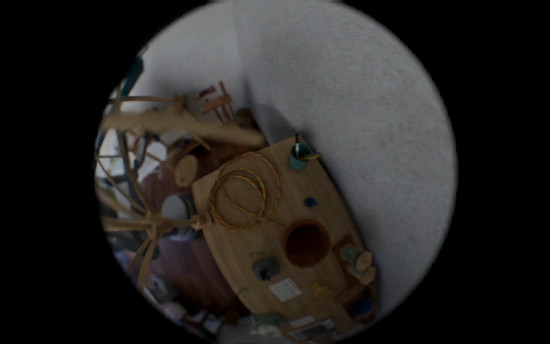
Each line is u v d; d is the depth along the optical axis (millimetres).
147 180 1121
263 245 311
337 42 100
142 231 199
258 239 318
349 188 337
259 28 220
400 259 112
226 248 301
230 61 700
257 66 521
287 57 268
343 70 150
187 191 1090
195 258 796
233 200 365
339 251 274
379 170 194
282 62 311
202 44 369
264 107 849
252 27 238
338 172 368
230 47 545
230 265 277
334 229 325
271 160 422
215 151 1290
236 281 251
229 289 682
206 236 312
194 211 848
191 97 831
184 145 1088
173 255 754
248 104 1382
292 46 209
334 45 113
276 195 373
